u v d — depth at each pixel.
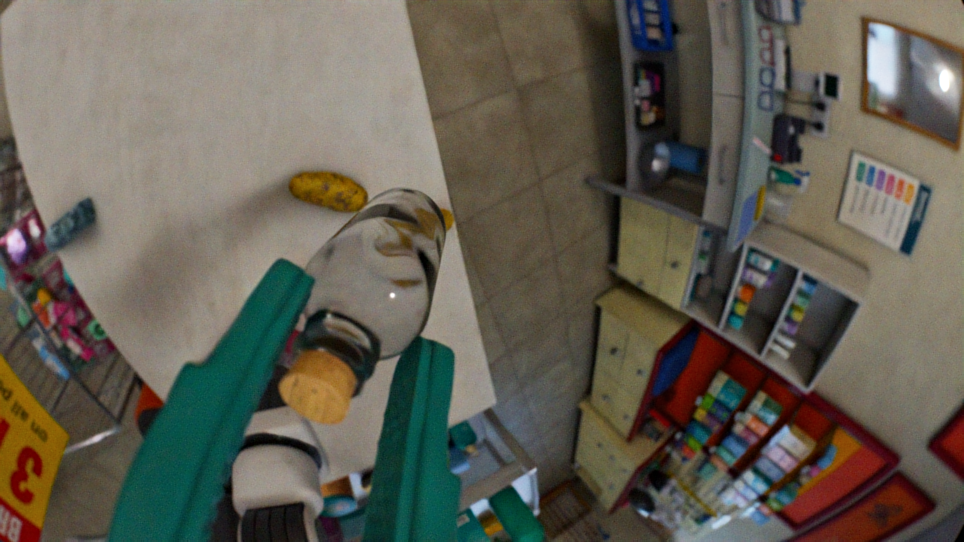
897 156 0.428
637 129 1.241
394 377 0.085
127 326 0.291
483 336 1.730
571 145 1.484
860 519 0.530
